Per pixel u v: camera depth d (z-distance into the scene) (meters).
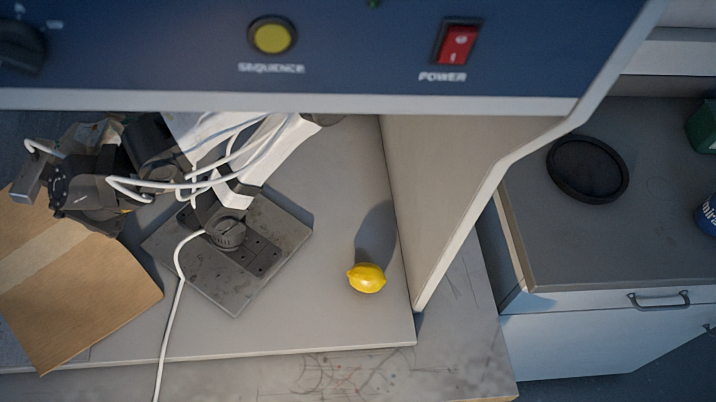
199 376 0.905
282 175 1.119
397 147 1.079
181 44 0.373
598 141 1.275
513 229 1.150
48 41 0.359
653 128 1.356
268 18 0.360
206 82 0.404
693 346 2.062
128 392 0.877
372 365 0.955
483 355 0.994
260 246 1.000
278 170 1.124
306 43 0.384
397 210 1.088
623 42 0.420
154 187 0.724
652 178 1.264
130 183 0.680
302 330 0.947
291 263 1.014
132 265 0.942
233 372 0.916
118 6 0.344
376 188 1.134
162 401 0.877
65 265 0.917
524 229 1.135
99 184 0.682
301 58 0.395
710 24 1.264
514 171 1.217
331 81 0.417
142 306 0.926
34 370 0.865
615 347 1.573
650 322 1.411
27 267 0.908
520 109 0.472
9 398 0.849
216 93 0.416
